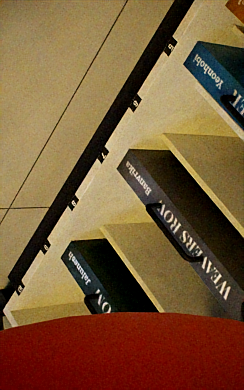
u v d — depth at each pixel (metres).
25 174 1.588
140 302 1.607
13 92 1.410
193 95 1.516
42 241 1.725
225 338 0.082
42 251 1.645
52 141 1.559
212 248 1.404
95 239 1.694
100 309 1.594
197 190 1.534
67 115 1.528
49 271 1.693
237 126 1.426
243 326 0.087
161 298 1.578
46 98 1.465
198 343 0.080
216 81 1.381
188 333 0.082
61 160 1.616
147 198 1.498
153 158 1.546
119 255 1.636
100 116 1.581
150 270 1.630
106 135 1.584
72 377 0.074
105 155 1.513
